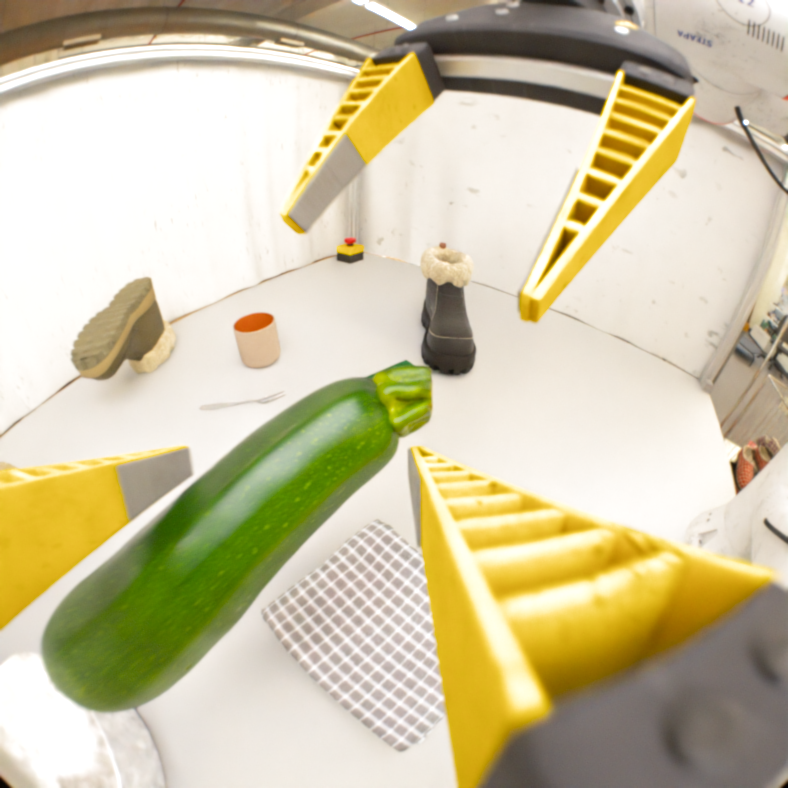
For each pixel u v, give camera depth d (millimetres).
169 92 363
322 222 975
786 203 244
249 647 215
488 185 753
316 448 82
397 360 586
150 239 538
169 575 61
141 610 54
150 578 59
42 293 354
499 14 62
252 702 171
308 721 167
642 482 382
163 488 80
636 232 579
